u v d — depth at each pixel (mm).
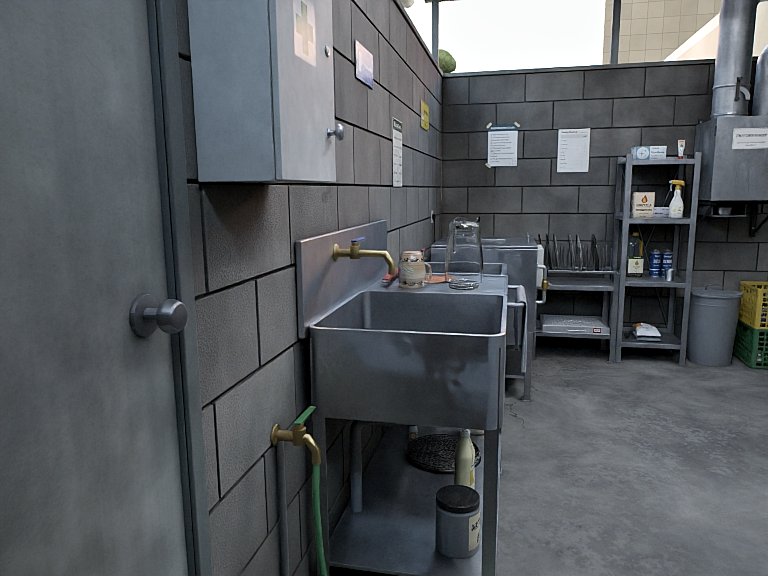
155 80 865
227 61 930
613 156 4049
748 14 3422
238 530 1161
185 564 990
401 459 2143
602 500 2180
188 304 938
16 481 642
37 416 669
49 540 691
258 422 1241
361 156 2030
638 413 3017
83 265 735
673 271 3793
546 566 1803
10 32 620
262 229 1234
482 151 4228
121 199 803
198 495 984
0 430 620
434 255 3190
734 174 3488
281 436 1314
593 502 2167
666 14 11198
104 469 783
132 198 826
